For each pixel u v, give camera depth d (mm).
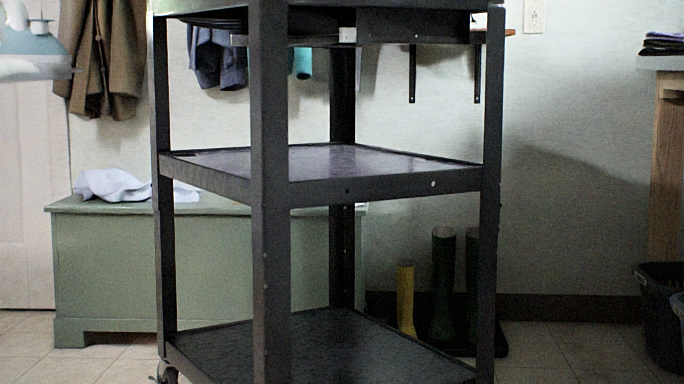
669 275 2669
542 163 2860
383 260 2946
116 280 2632
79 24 2712
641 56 2614
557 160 2855
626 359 2570
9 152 2996
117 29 2730
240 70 2778
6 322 2941
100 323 2650
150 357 2587
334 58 2340
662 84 2600
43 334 2810
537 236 2898
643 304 2592
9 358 2586
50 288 3044
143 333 2815
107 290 2638
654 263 2670
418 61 2835
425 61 2834
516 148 2858
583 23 2783
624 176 2848
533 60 2811
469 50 2819
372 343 2126
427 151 2879
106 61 2770
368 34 1672
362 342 2133
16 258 3036
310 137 2898
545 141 2848
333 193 1619
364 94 2864
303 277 2591
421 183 1722
